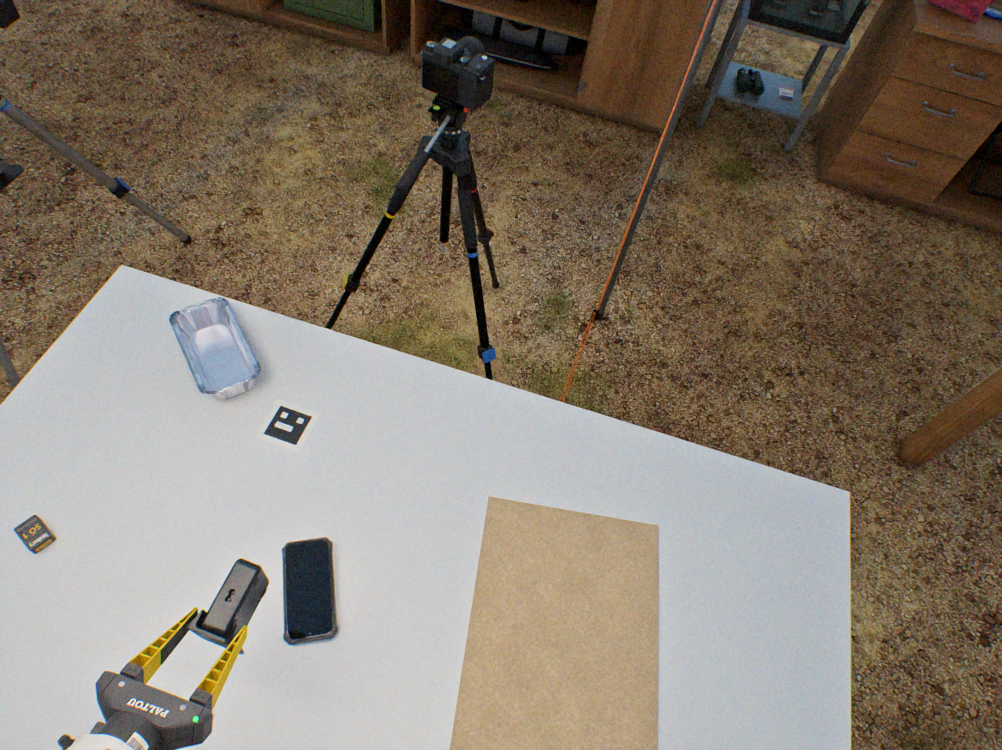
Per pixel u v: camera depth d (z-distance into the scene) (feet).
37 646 3.216
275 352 4.298
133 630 3.304
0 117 8.818
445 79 4.419
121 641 3.270
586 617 3.574
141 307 4.378
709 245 8.923
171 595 3.414
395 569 3.614
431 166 9.191
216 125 9.184
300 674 3.278
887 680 6.012
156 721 2.113
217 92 9.583
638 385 7.524
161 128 9.031
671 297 8.324
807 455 7.254
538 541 3.780
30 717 3.051
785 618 3.697
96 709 3.099
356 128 9.468
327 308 7.647
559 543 3.787
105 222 8.000
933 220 9.755
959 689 6.035
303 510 3.740
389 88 10.070
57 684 3.137
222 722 3.128
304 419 4.054
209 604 3.411
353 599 3.503
